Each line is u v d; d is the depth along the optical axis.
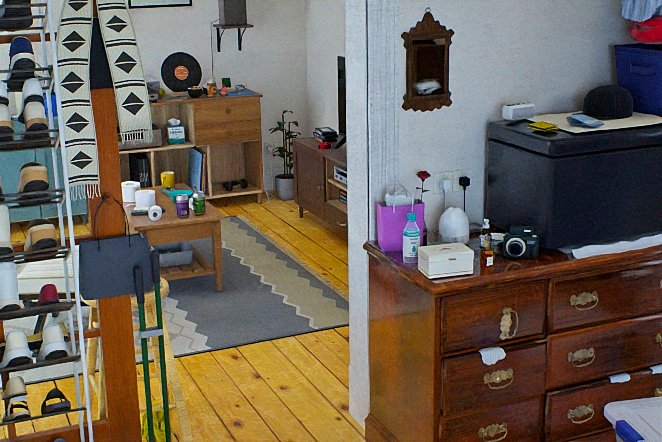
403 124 3.504
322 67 7.196
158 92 6.652
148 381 3.254
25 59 2.754
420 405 3.302
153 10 6.906
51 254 3.023
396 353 3.427
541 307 3.267
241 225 6.620
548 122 3.443
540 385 3.321
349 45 3.484
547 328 3.314
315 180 6.377
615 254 3.337
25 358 2.973
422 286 3.132
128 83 3.082
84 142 3.055
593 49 3.757
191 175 7.167
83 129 3.044
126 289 3.192
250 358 4.490
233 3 6.905
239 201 7.270
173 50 7.034
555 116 3.555
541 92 3.710
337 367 4.376
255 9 7.204
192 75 6.994
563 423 3.418
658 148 3.390
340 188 6.282
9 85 2.897
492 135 3.529
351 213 3.658
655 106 3.508
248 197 7.381
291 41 7.378
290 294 5.289
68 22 2.951
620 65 3.623
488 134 3.555
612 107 3.472
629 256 3.350
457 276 3.133
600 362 3.437
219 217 5.221
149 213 5.137
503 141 3.473
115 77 3.061
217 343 4.656
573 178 3.276
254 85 7.347
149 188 5.851
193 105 6.776
